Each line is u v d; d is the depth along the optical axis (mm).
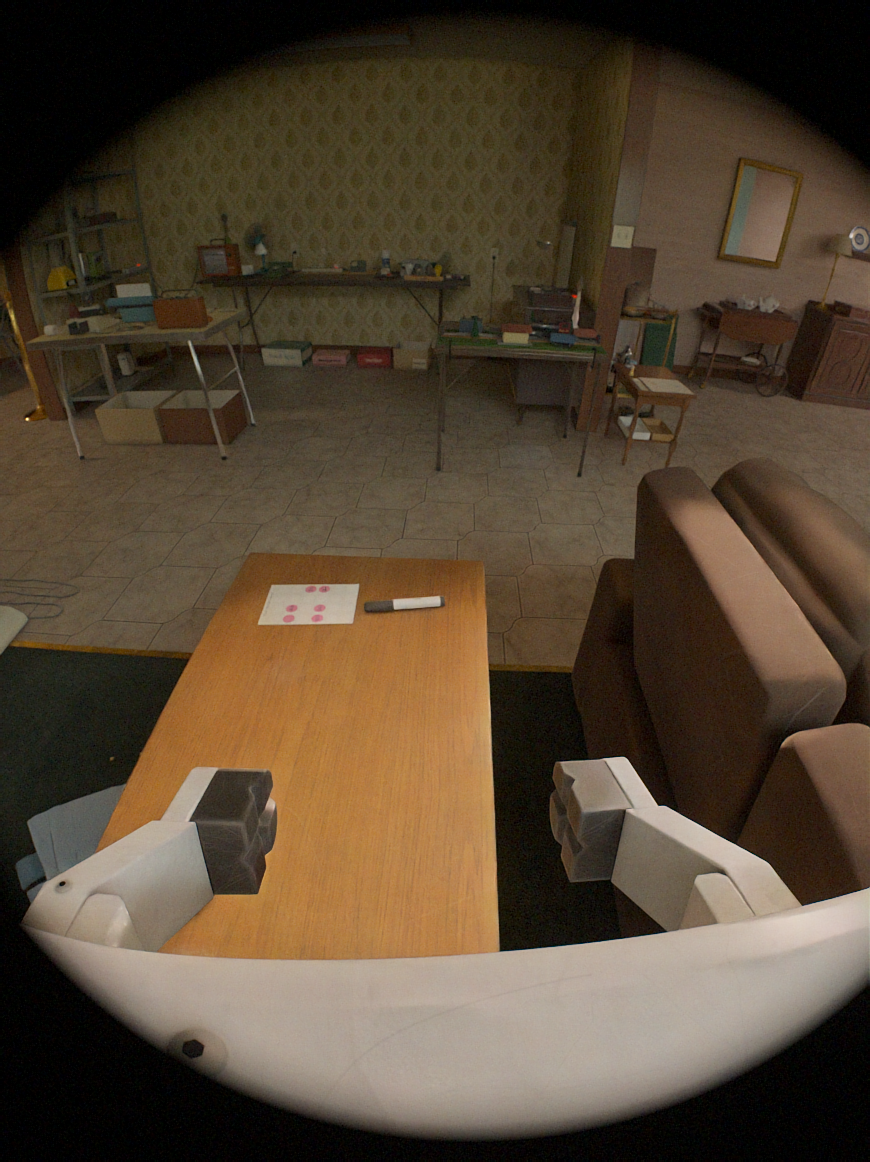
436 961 50
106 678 1562
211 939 443
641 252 3991
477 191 3805
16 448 2915
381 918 475
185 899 76
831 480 3076
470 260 4151
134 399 3100
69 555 2064
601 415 3685
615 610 1220
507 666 1707
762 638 540
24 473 2648
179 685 687
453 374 4292
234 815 80
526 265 4176
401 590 876
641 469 2991
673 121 3418
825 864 379
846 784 398
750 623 560
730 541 673
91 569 1997
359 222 3941
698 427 3626
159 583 1953
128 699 1506
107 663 1612
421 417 3465
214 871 81
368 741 638
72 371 3295
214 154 3532
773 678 503
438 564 941
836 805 391
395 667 738
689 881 75
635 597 1037
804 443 3558
